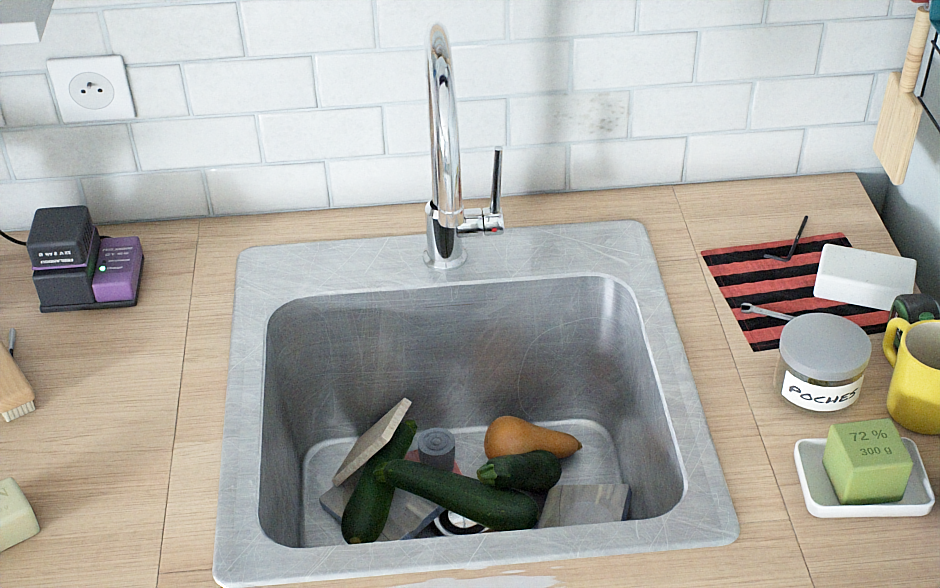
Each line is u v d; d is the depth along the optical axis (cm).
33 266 143.4
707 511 123.1
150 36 142.9
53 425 133.8
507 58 149.1
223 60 146.0
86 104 147.2
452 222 124.0
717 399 134.7
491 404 162.3
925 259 157.1
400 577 118.2
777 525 121.9
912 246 160.8
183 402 135.9
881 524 121.7
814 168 164.1
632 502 152.2
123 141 151.8
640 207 160.2
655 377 137.5
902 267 144.8
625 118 156.2
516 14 145.3
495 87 151.6
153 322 145.7
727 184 163.5
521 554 119.4
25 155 151.8
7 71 144.3
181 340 143.3
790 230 156.1
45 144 151.1
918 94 155.3
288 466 149.2
